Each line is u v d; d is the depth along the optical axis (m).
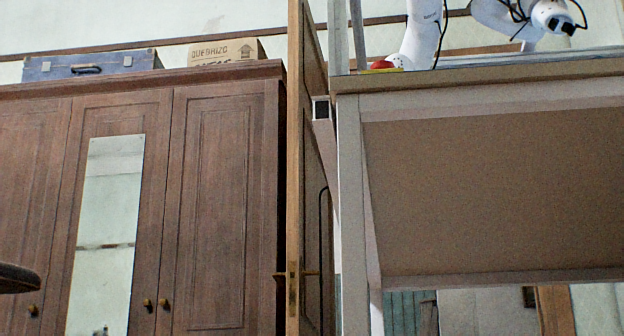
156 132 3.263
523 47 2.236
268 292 2.884
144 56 3.564
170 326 2.890
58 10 4.408
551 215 1.579
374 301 1.976
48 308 3.001
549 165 1.340
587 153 1.295
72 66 3.533
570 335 3.192
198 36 4.152
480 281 1.966
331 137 1.175
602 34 3.126
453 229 1.655
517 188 1.439
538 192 1.459
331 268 3.370
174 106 3.302
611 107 1.142
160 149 3.223
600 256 1.855
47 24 4.378
